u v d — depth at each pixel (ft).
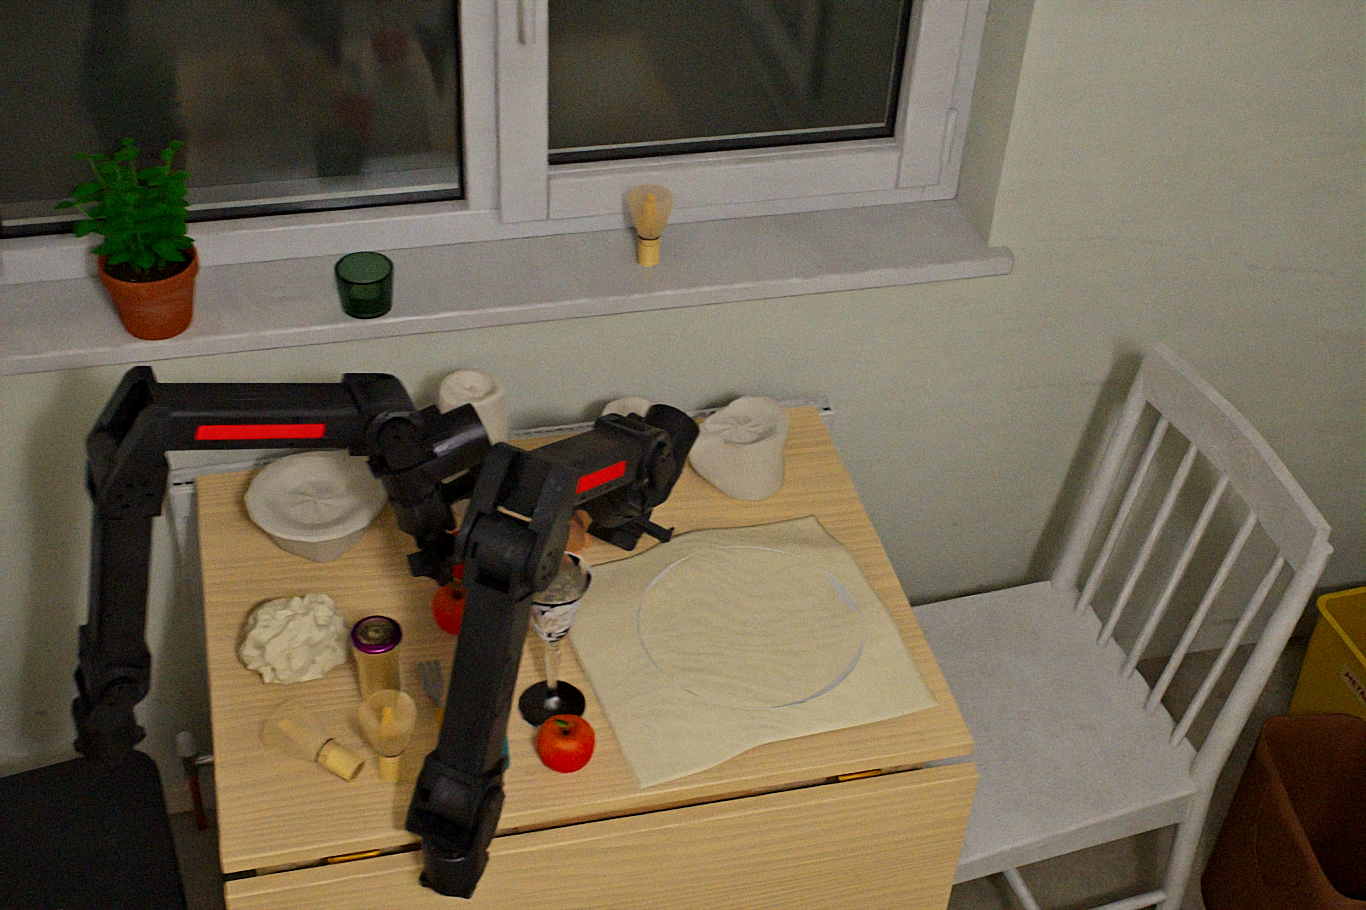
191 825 8.983
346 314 7.337
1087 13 7.279
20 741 8.516
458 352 7.638
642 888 6.437
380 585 6.932
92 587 5.837
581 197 7.662
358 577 6.959
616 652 6.664
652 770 6.305
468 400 6.863
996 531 9.183
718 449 7.264
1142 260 8.217
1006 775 7.558
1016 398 8.599
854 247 7.894
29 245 7.310
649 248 7.641
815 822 6.425
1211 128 7.814
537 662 6.669
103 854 7.030
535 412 7.953
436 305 7.415
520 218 7.658
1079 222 7.982
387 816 6.100
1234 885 8.545
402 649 6.684
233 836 6.005
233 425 5.558
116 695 5.983
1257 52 7.607
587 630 6.751
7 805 7.185
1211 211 8.123
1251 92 7.738
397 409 5.776
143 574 5.768
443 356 7.633
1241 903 8.471
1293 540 6.907
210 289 7.421
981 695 7.895
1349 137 8.032
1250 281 8.463
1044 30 7.283
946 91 7.751
